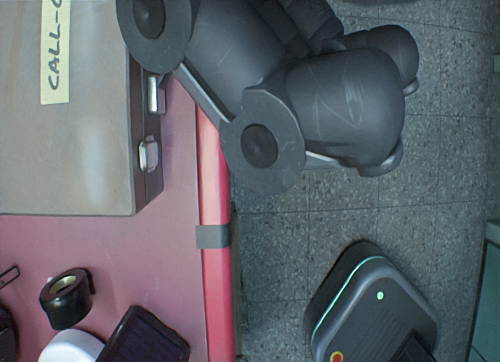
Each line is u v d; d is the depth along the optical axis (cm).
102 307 29.6
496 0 104.1
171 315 29.6
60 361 26.4
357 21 106.7
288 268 118.2
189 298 29.3
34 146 20.0
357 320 94.3
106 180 20.3
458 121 110.9
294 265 118.1
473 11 105.1
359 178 113.9
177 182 27.9
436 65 108.3
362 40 7.0
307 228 116.3
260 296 119.7
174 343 28.3
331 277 112.6
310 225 116.1
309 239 116.8
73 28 19.0
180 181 27.9
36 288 29.5
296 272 118.5
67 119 19.8
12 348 28.4
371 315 94.1
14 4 18.6
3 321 27.9
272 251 117.4
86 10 18.9
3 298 29.8
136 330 26.3
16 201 20.5
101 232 28.6
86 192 20.4
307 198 114.9
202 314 29.6
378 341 95.3
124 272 29.1
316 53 7.5
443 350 124.1
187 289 29.2
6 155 20.1
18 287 29.5
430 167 113.3
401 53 6.5
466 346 124.2
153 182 25.0
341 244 117.1
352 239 116.9
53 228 28.6
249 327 121.5
